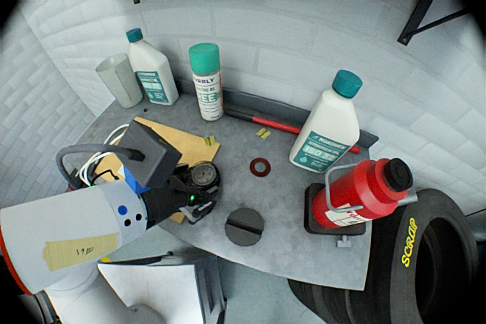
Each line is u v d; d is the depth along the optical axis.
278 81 0.406
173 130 0.414
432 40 0.157
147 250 0.916
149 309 0.274
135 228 0.145
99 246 0.103
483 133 0.187
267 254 0.269
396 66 0.239
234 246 0.277
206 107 0.394
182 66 0.466
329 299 0.429
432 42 0.160
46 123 0.789
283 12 0.258
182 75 0.500
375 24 0.201
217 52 0.288
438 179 0.398
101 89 0.770
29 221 0.060
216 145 0.392
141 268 0.343
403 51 0.209
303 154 0.326
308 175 0.361
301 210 0.317
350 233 0.264
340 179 0.223
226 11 0.289
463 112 0.202
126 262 0.454
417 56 0.198
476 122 0.188
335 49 0.279
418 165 0.406
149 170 0.136
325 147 0.280
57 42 0.501
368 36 0.226
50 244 0.065
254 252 0.271
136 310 0.263
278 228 0.297
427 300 0.254
